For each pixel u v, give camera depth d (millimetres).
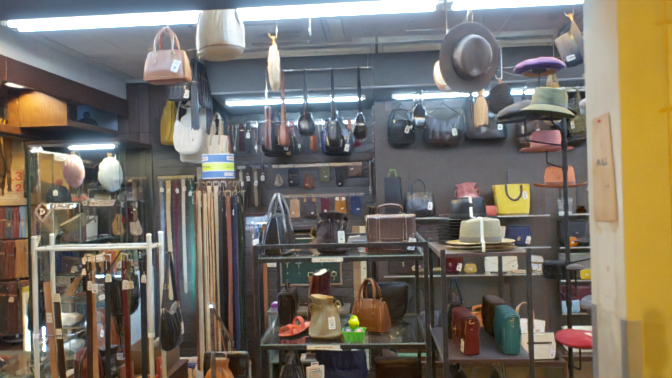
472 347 2647
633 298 1254
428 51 4121
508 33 3855
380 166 4702
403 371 3113
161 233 2854
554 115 2979
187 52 4204
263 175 4975
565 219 3009
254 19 3351
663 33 1252
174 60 2610
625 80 1258
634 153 1255
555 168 3144
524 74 3138
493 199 4633
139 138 5126
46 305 2735
